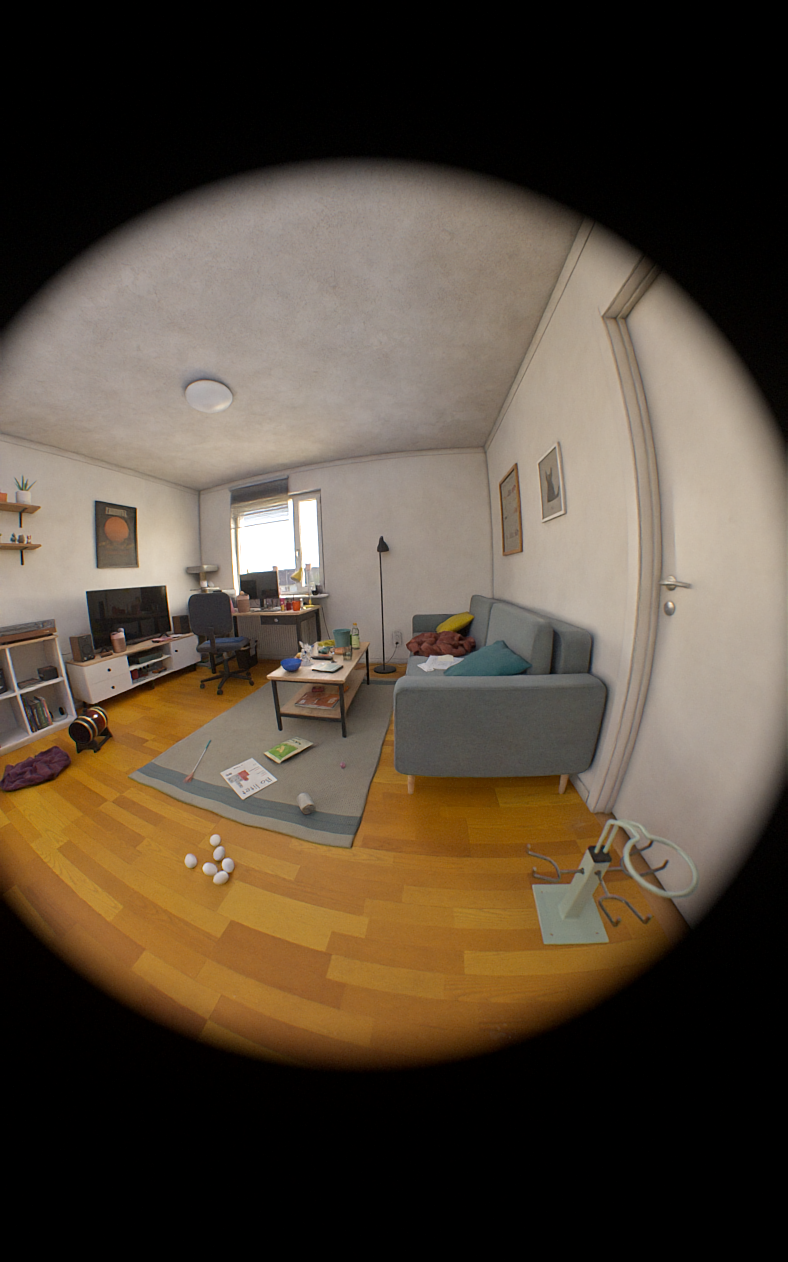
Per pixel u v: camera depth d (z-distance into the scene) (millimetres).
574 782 1041
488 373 1473
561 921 494
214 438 2180
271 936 544
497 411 1931
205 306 866
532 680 992
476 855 801
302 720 1944
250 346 1193
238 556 3602
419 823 993
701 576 524
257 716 2000
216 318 952
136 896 583
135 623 2437
